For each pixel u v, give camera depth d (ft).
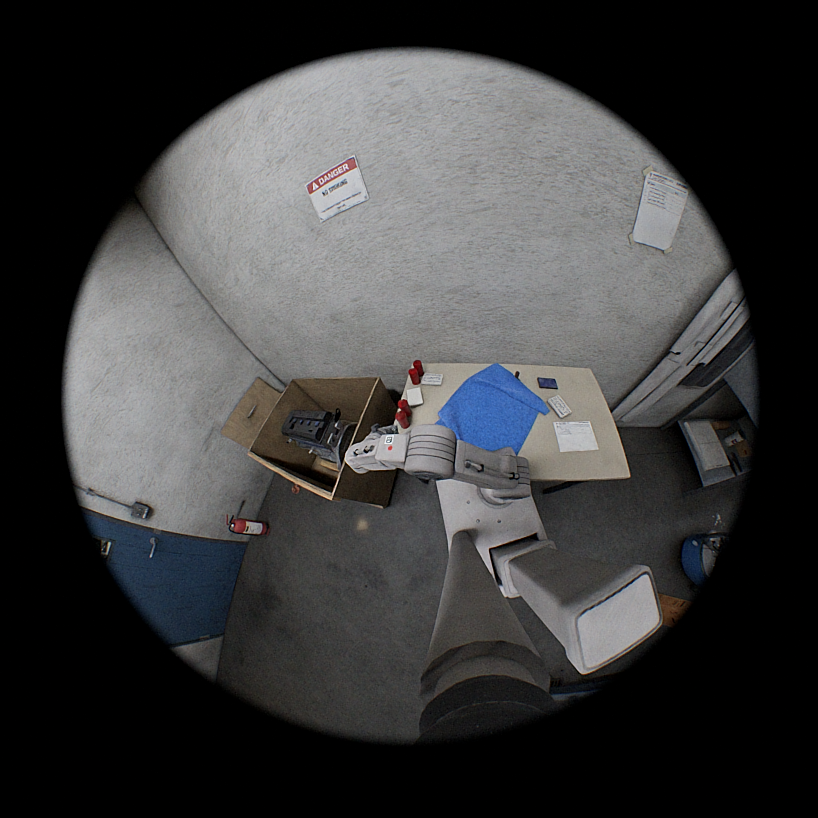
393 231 1.733
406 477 4.655
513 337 2.617
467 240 1.658
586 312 1.808
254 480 4.775
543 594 0.368
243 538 3.831
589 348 2.223
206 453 3.295
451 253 1.844
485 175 0.994
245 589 2.812
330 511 4.425
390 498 4.377
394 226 1.677
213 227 1.449
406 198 1.370
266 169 0.927
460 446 0.812
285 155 0.834
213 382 3.582
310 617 2.427
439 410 2.688
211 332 3.339
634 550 1.618
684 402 1.823
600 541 2.182
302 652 1.680
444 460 0.711
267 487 5.248
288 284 2.572
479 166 0.930
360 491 2.895
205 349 3.245
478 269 1.926
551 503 3.205
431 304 2.540
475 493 1.488
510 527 1.209
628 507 2.273
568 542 2.511
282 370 5.276
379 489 3.608
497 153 0.767
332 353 4.019
